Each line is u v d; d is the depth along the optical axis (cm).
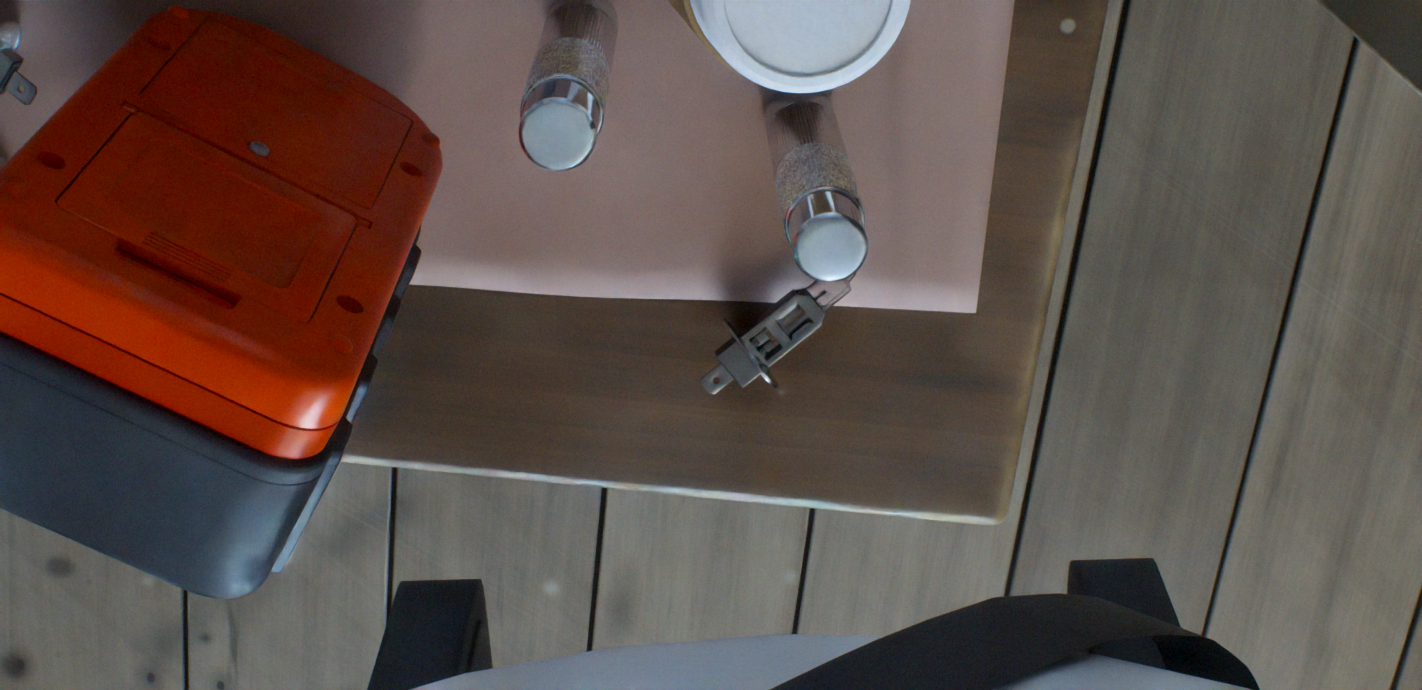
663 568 129.1
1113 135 115.7
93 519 37.6
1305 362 121.9
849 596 129.8
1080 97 50.5
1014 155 51.1
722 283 52.7
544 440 55.0
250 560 38.3
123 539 37.8
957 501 55.6
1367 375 122.2
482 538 128.3
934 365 53.8
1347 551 127.8
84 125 39.9
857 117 50.6
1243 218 117.8
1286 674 132.0
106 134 40.0
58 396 36.4
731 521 127.5
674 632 131.2
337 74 48.5
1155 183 116.9
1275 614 130.0
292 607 130.9
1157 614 9.0
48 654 132.8
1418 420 123.5
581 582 129.7
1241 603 129.6
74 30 50.0
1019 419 54.5
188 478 37.1
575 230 51.8
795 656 6.3
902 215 51.8
